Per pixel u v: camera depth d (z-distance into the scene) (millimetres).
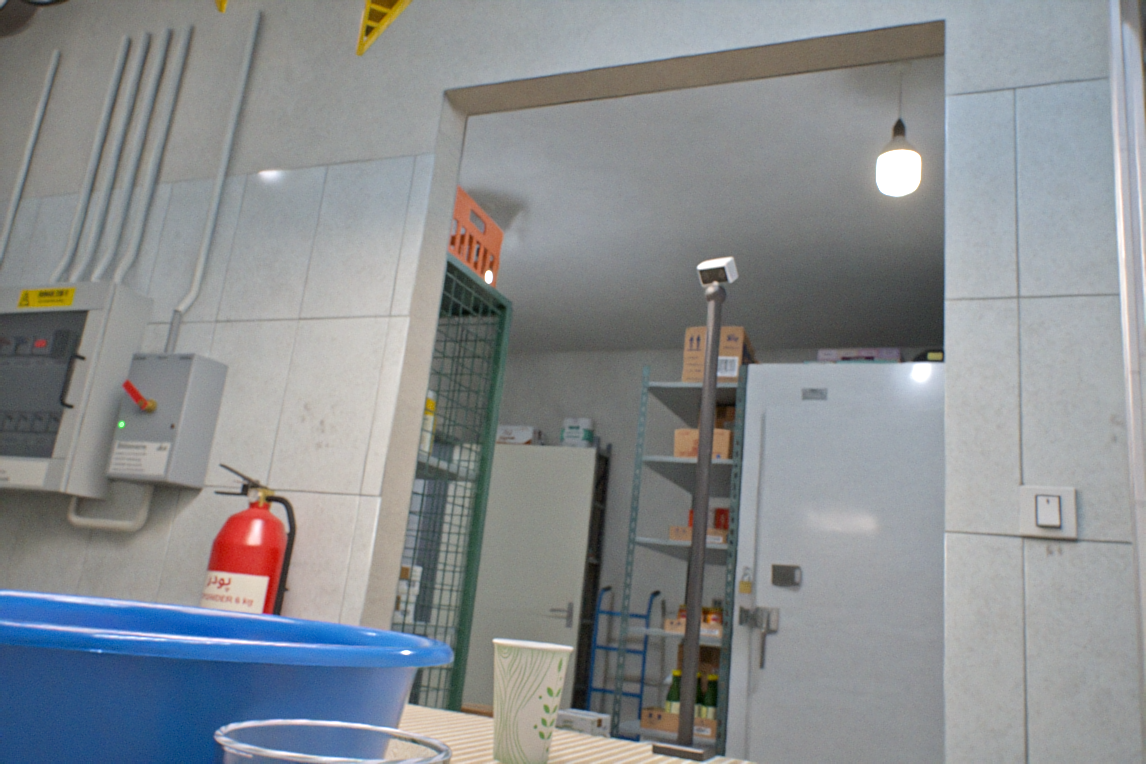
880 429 3794
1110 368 1453
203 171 2392
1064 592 1392
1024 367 1501
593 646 5828
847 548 3714
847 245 4459
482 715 3388
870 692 3537
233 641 381
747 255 4709
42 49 2827
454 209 2321
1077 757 1329
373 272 2081
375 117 2211
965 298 1568
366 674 451
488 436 2458
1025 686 1380
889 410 3801
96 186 2543
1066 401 1464
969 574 1449
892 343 5823
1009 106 1631
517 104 2180
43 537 2247
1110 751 1316
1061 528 1409
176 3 2633
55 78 2758
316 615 1887
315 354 2079
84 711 368
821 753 3543
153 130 2516
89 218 2517
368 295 2068
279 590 1820
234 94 2389
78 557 2185
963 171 1630
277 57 2405
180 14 2612
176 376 2074
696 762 995
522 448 6262
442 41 2196
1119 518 1392
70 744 366
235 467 2078
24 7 889
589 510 5991
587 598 6226
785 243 4514
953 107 1669
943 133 3407
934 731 3420
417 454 2142
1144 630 910
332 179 2209
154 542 2108
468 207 2396
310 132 2282
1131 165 1042
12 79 2844
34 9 899
